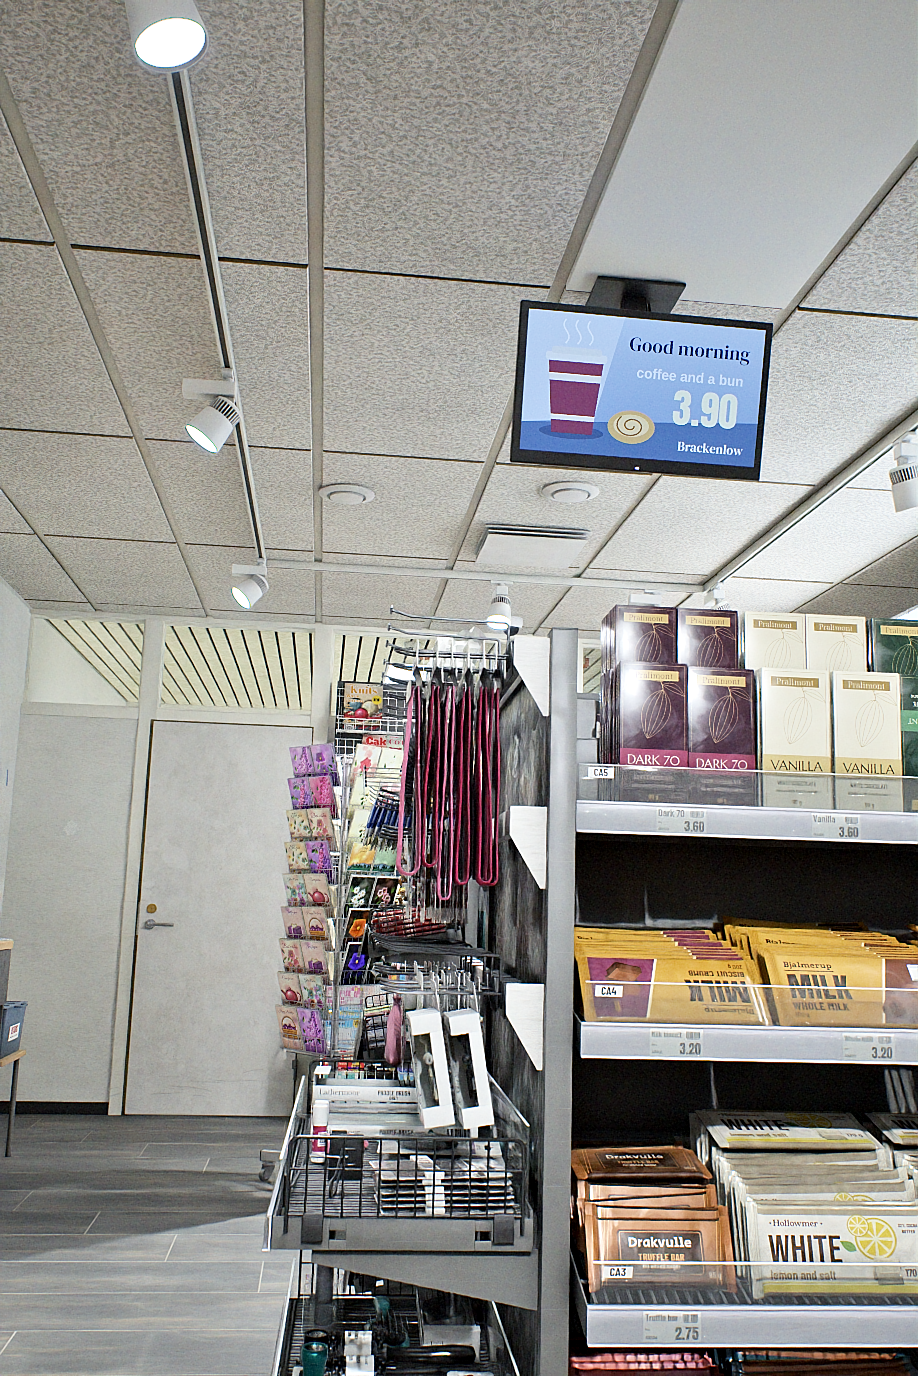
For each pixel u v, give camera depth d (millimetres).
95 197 2649
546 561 5170
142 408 3793
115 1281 3529
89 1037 6217
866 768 1453
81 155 2499
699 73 2187
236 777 6495
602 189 2581
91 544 5296
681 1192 1350
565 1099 1315
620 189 2548
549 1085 1316
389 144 2427
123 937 6307
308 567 5454
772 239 2720
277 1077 6262
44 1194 4511
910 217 2629
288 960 4860
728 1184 1345
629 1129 1617
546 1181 1299
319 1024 4665
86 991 6253
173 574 5752
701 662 1596
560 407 2827
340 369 3473
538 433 2827
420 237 2764
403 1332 1679
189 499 4656
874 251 2768
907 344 3214
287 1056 6285
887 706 1468
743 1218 1302
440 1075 1345
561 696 1390
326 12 2071
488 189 2570
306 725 6604
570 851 1361
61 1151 5263
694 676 1468
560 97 2270
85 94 2308
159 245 2838
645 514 4667
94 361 3472
